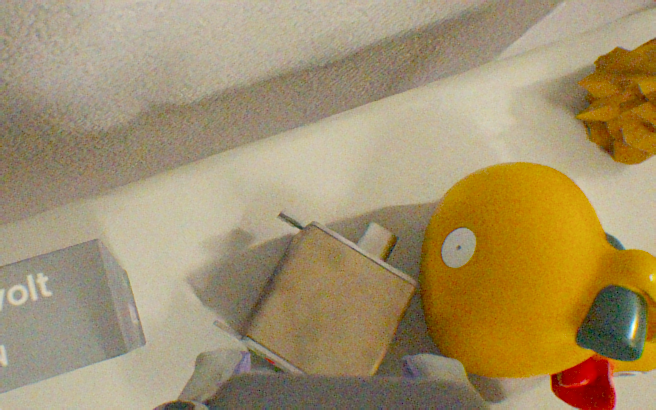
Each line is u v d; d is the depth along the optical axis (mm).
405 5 288
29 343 145
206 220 245
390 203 251
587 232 188
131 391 226
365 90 407
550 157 261
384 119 262
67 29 202
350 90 394
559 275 180
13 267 150
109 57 231
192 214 245
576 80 272
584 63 275
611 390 198
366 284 212
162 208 245
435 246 215
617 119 249
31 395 223
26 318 147
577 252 183
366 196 252
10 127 260
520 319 181
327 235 216
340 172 254
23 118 256
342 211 249
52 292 149
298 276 212
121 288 171
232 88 311
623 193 258
